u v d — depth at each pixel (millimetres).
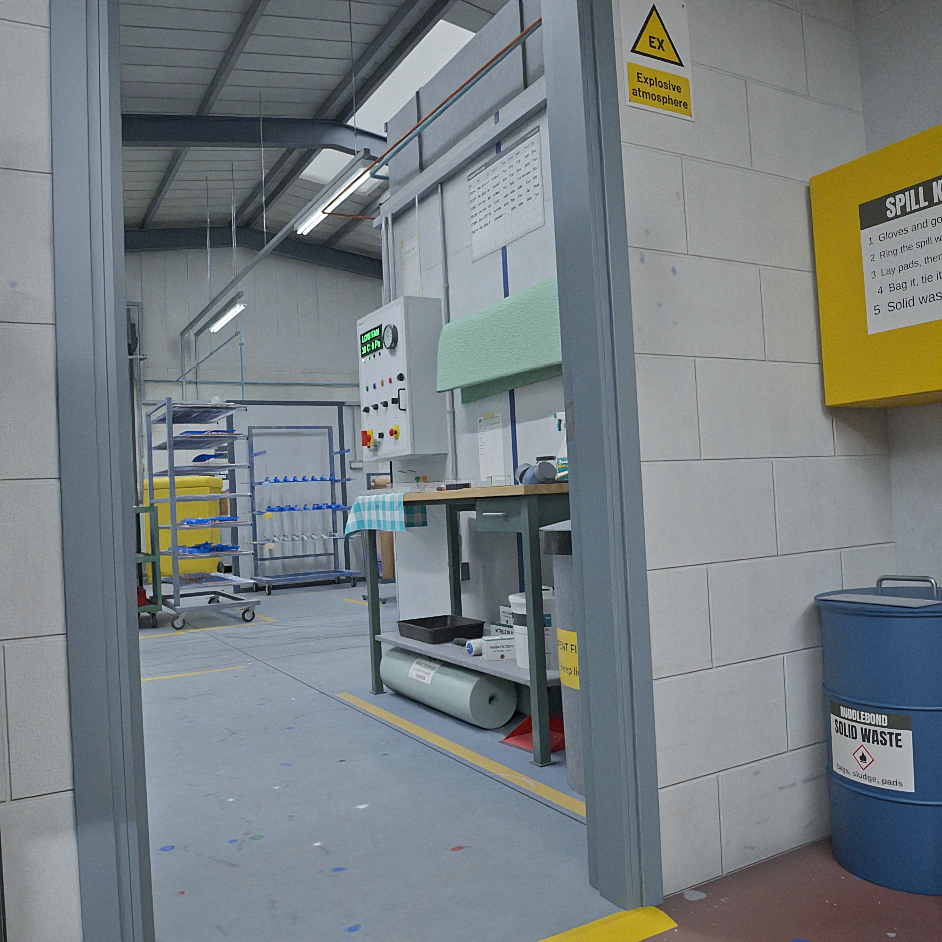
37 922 1171
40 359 1212
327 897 1808
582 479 1766
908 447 2111
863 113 2184
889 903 1638
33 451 1202
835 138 2121
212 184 10900
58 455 1218
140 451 11579
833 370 1987
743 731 1856
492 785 2480
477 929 1640
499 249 3766
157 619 6841
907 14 2063
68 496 1207
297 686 4006
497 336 3566
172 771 2757
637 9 1810
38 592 1196
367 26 7537
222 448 12343
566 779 2498
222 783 2613
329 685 3996
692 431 1825
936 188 1748
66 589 1200
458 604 3992
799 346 2009
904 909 1610
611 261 1719
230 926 1695
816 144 2083
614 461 1711
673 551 1781
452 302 4157
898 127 2100
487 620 3955
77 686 1200
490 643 3049
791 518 1965
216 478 10976
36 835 1177
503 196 3717
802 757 1945
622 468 1705
